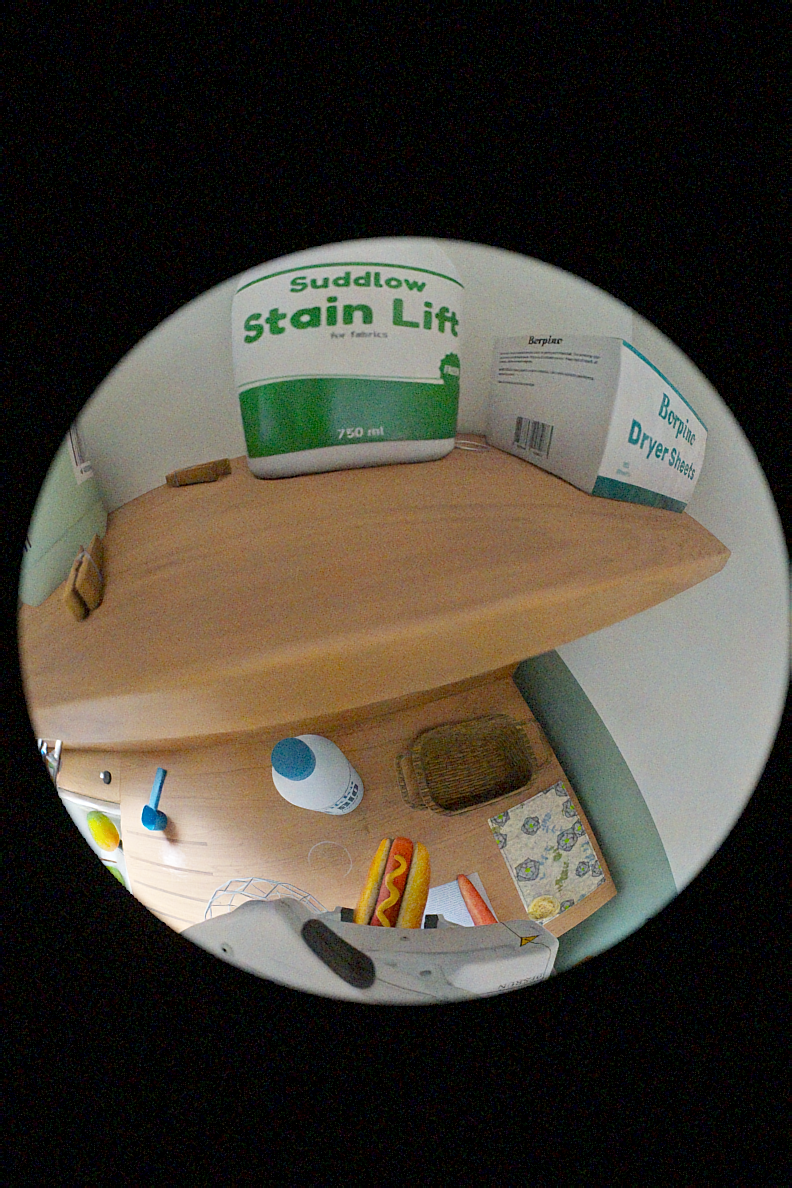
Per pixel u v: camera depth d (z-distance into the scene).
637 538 0.077
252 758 0.465
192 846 0.296
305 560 0.056
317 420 0.082
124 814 0.275
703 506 0.155
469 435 0.202
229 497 0.091
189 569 0.055
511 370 0.111
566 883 0.277
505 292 0.096
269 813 0.390
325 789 0.273
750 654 0.119
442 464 0.114
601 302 0.079
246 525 0.070
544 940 0.055
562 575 0.055
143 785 0.352
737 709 0.131
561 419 0.099
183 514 0.084
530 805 0.411
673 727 0.235
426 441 0.103
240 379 0.063
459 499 0.081
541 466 0.128
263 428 0.080
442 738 0.459
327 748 0.311
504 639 0.055
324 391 0.073
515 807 0.411
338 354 0.063
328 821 0.396
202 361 0.093
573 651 0.446
